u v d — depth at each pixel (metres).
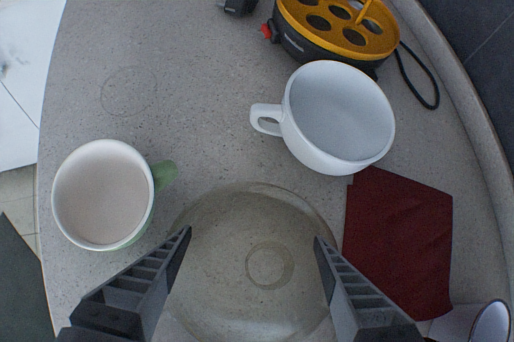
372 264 0.293
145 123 0.307
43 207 0.255
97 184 0.262
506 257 0.329
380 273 0.291
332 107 0.339
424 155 0.360
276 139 0.327
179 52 0.347
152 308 0.118
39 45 0.532
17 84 0.608
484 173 0.370
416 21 0.437
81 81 0.311
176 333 0.243
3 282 0.892
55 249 0.245
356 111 0.328
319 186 0.317
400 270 0.296
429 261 0.305
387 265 0.295
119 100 0.311
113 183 0.270
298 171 0.319
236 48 0.363
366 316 0.115
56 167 0.272
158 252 0.157
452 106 0.409
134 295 0.113
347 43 0.314
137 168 0.252
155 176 0.239
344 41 0.314
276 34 0.339
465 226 0.337
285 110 0.267
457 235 0.329
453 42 0.389
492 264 0.326
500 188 0.340
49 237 0.247
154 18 0.362
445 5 0.376
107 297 0.114
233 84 0.343
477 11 0.316
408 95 0.392
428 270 0.301
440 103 0.404
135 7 0.365
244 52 0.363
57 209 0.205
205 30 0.366
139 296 0.113
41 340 0.855
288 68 0.365
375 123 0.307
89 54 0.326
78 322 0.090
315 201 0.311
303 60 0.342
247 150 0.317
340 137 0.334
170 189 0.289
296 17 0.314
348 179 0.326
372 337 0.097
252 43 0.371
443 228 0.324
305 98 0.327
